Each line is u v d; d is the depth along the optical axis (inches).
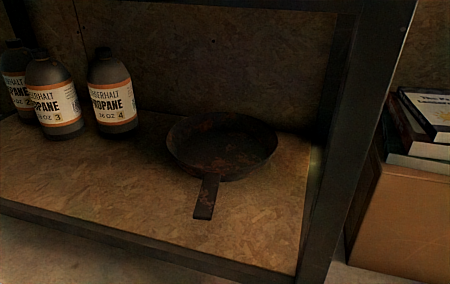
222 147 28.44
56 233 27.30
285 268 17.87
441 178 18.64
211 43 30.05
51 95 26.74
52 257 25.17
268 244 19.32
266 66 29.62
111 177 24.88
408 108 22.08
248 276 17.82
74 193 23.21
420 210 20.03
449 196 18.92
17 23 33.31
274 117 32.33
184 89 33.83
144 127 31.92
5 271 24.05
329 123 28.61
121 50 33.58
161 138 30.09
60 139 29.20
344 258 25.32
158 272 24.08
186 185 24.11
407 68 26.00
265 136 28.63
